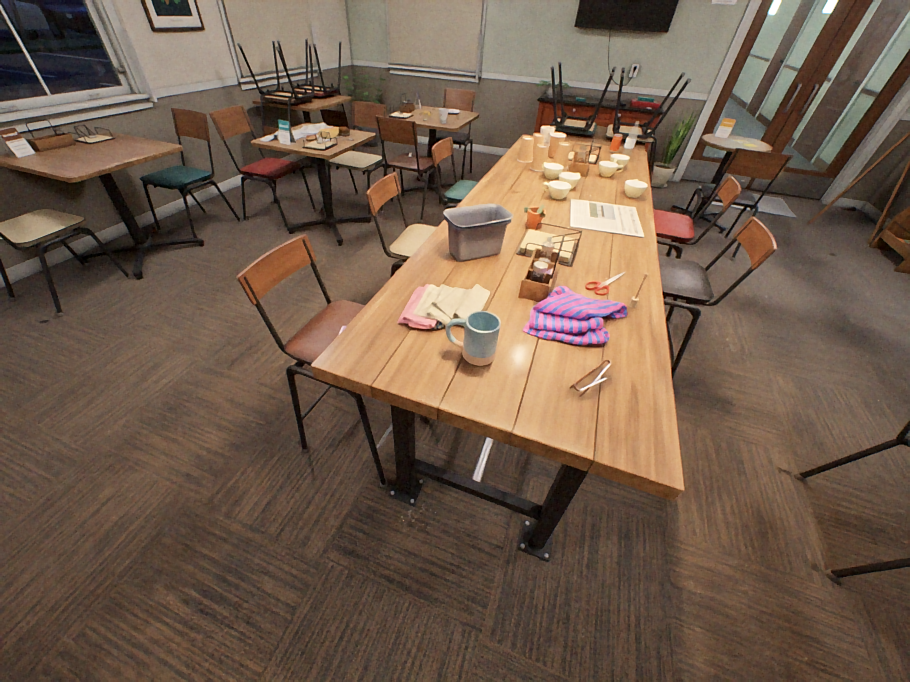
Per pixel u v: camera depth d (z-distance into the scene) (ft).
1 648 3.821
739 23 12.304
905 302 9.391
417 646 3.966
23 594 4.167
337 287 8.883
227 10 11.253
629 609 4.290
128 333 7.403
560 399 2.684
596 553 4.722
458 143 13.505
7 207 8.105
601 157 7.301
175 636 3.947
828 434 6.248
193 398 6.278
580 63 14.388
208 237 10.458
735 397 6.782
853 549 4.883
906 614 4.362
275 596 4.247
